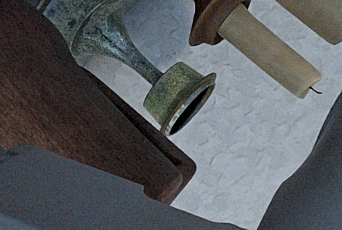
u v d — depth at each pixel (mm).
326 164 74
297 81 244
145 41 544
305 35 510
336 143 77
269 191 513
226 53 526
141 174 228
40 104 224
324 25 186
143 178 227
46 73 236
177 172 249
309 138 507
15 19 243
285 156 511
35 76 231
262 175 515
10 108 218
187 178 316
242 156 520
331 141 79
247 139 519
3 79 222
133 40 546
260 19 520
